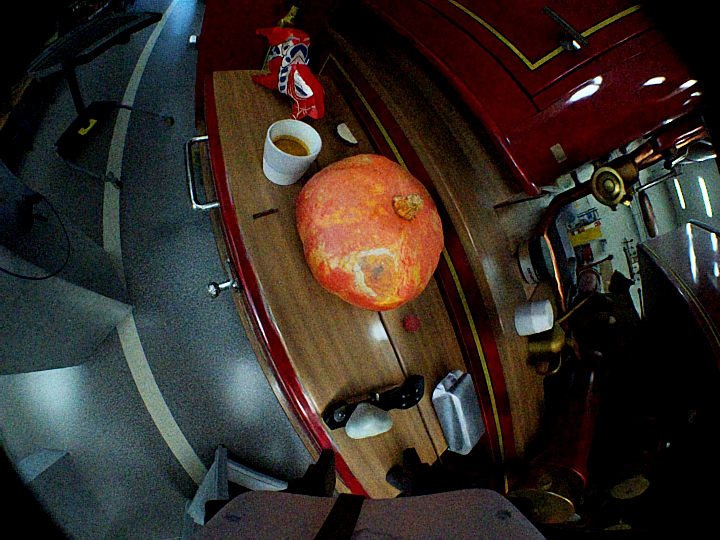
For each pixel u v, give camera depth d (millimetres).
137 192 747
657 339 327
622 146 122
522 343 336
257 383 863
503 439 344
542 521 145
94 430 364
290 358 221
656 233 140
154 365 655
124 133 707
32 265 115
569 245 641
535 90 153
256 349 466
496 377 344
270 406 858
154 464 486
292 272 246
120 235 676
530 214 571
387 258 193
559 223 654
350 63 375
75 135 422
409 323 280
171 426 608
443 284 397
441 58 220
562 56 99
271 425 832
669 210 2658
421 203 203
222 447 677
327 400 226
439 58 219
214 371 787
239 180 238
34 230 129
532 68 139
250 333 469
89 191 577
